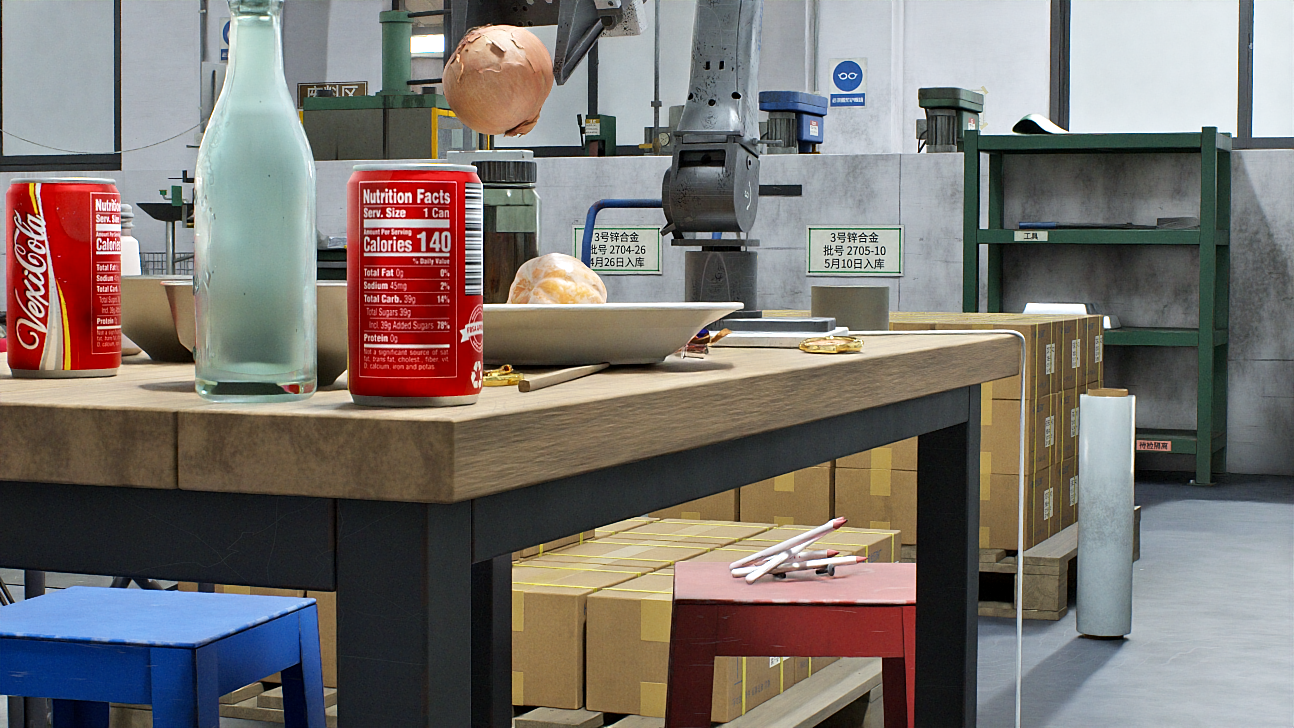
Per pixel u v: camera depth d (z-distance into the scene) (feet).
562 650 10.631
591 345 4.644
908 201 28.388
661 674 10.448
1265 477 26.533
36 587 9.012
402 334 3.521
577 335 4.617
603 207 21.388
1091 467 15.192
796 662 11.282
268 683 11.327
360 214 3.545
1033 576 16.120
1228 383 26.998
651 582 10.995
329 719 10.796
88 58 48.006
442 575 3.510
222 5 45.210
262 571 3.568
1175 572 18.535
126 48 47.088
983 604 16.398
